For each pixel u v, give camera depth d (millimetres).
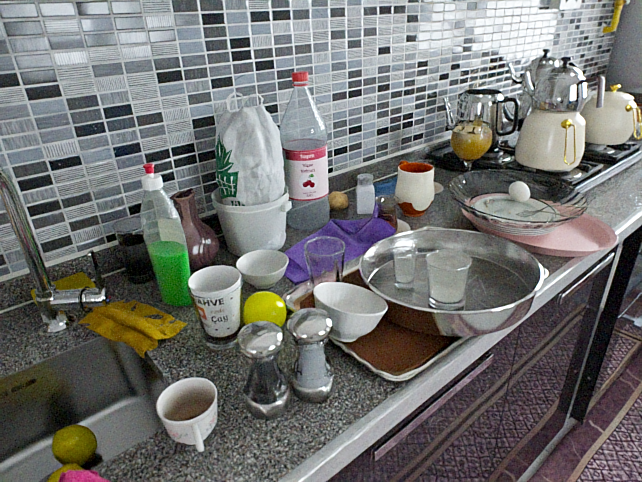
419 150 1463
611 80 2254
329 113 1194
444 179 1359
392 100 1333
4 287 815
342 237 1005
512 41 1634
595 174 1233
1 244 807
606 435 1571
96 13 783
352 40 1163
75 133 824
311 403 605
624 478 1428
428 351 681
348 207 1197
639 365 1862
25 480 741
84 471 473
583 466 1470
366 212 1151
